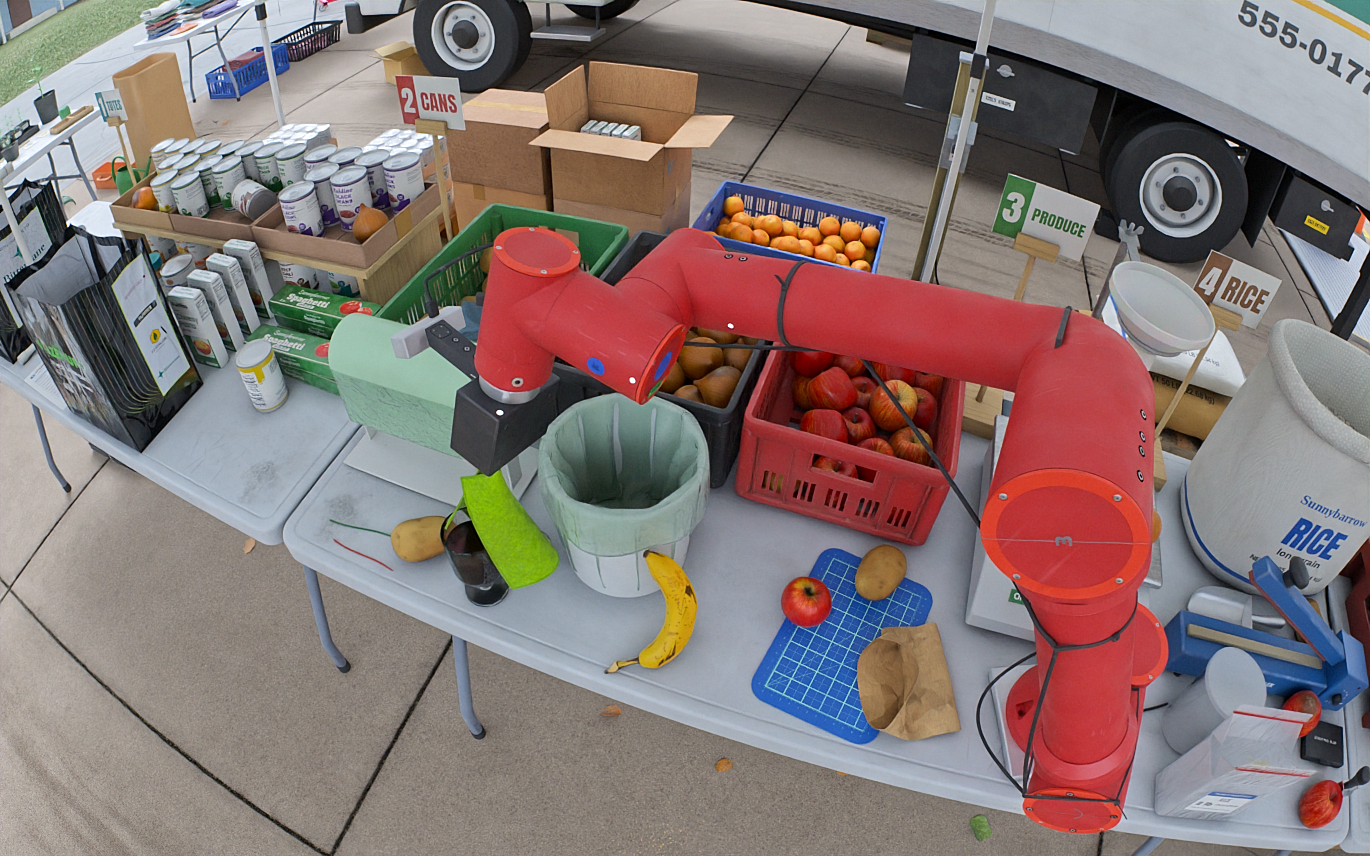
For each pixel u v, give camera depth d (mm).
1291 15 1992
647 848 1421
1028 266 1042
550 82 4260
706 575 1039
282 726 1530
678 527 923
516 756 1549
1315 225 2606
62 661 1527
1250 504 916
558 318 630
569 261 645
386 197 1380
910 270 2913
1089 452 403
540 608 990
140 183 1512
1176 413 2070
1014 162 3817
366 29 4006
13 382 1263
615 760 1559
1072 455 404
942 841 1426
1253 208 2868
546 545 936
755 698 913
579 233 1372
